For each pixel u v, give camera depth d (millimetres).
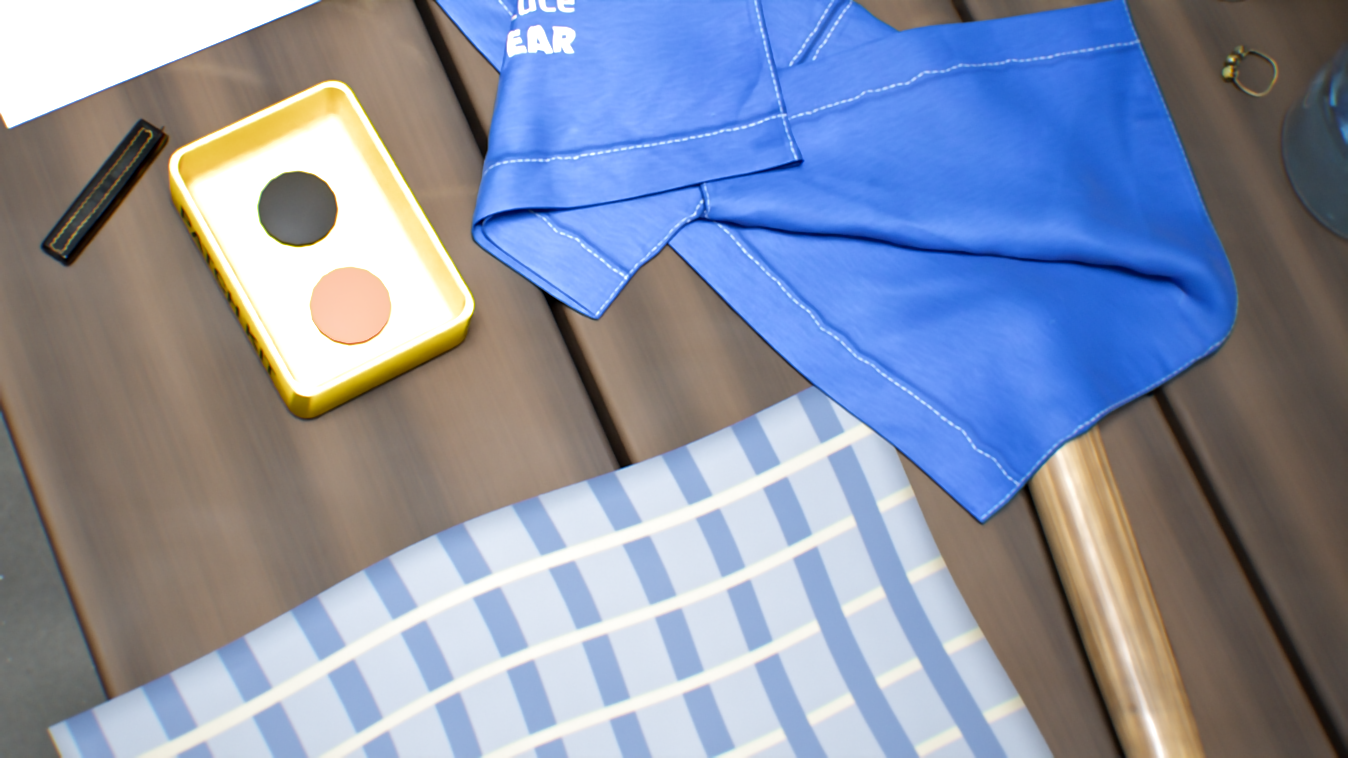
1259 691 907
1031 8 998
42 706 1643
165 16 939
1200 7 1010
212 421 885
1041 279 936
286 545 873
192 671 850
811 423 917
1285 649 925
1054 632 903
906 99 964
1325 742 903
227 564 867
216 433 884
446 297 908
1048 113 975
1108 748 890
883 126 960
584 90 946
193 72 934
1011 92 974
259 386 893
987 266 940
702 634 882
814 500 907
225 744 843
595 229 931
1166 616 912
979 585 906
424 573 875
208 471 878
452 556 879
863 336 930
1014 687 892
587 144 938
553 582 881
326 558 873
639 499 897
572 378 912
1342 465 945
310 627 862
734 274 933
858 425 920
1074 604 892
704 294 932
